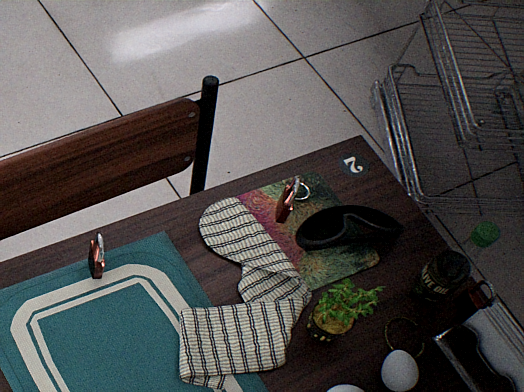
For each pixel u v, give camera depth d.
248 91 2.261
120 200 2.089
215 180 2.121
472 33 2.391
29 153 1.176
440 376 1.096
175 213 1.216
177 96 2.248
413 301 1.151
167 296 1.150
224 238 1.188
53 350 1.110
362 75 2.298
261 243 1.176
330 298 1.099
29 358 1.104
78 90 2.253
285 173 1.252
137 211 2.075
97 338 1.119
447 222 2.071
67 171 1.234
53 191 1.256
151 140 1.262
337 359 1.108
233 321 1.124
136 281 1.160
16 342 1.115
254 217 1.196
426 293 1.119
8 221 1.265
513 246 2.039
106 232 1.199
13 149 2.158
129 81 2.270
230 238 1.188
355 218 1.173
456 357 1.096
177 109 1.232
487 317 1.022
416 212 1.222
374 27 2.389
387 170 1.258
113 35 2.350
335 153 1.271
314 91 2.266
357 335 1.126
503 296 1.970
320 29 2.379
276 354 1.092
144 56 2.314
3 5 2.400
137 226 1.205
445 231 2.058
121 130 1.215
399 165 2.086
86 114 2.215
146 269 1.169
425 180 2.131
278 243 1.191
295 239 1.177
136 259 1.177
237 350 1.105
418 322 1.135
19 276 1.164
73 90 2.253
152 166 1.312
